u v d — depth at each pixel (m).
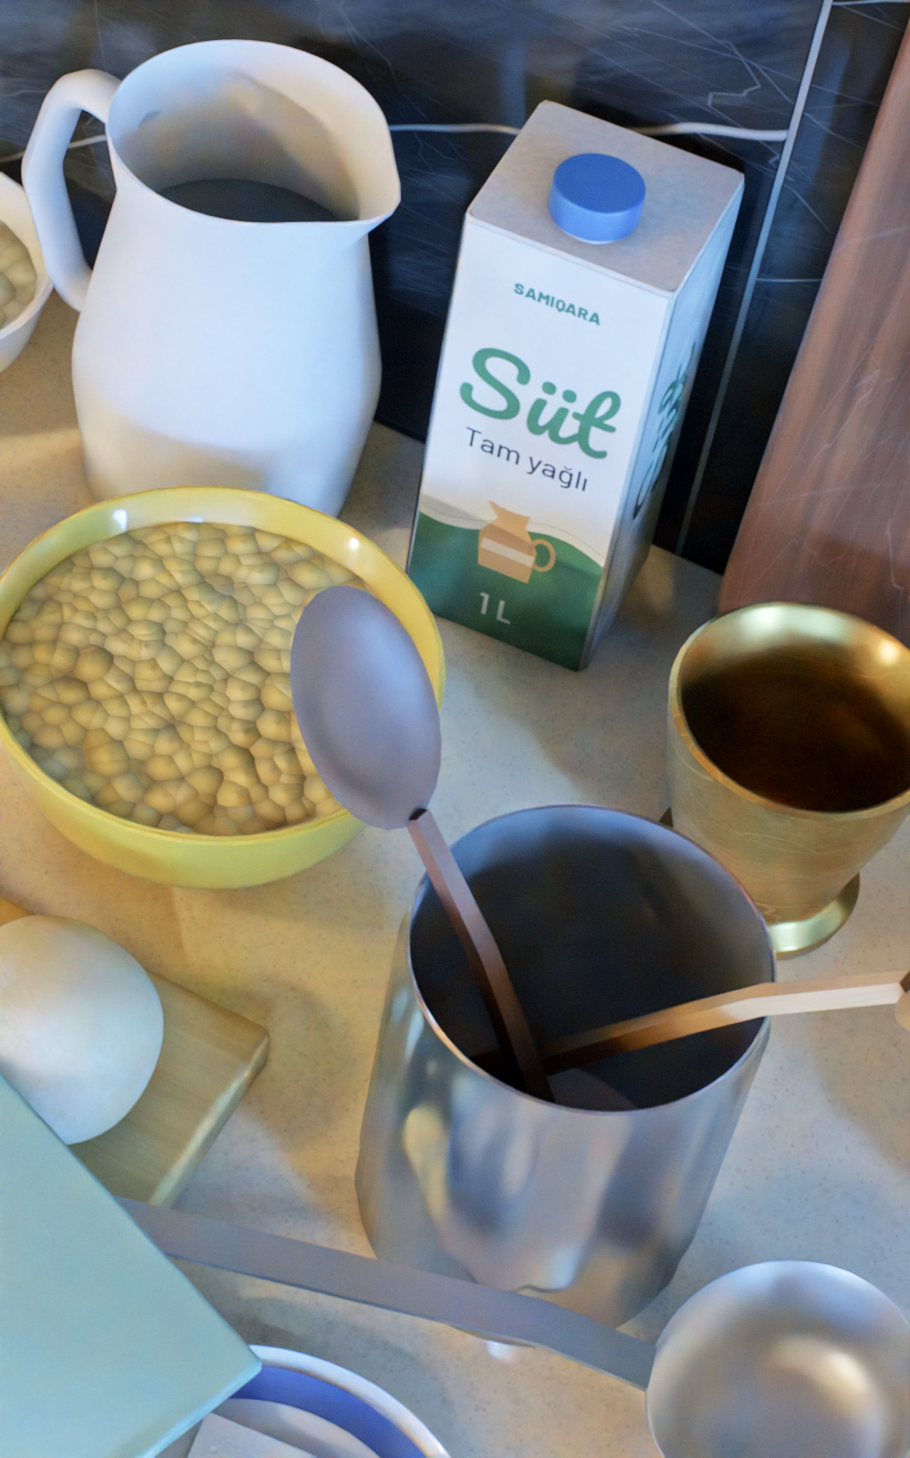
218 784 0.954
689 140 1.001
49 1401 0.822
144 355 1.028
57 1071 0.888
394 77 1.043
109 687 0.975
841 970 1.018
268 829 0.948
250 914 1.003
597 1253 0.862
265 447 1.045
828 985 0.800
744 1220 0.950
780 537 1.031
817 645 1.003
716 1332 0.901
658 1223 0.861
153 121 1.034
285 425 1.042
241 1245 0.885
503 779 1.054
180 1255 0.883
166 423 1.039
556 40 0.999
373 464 1.146
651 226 0.964
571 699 1.082
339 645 0.821
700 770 0.948
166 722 0.967
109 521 1.017
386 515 1.130
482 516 1.050
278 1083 0.961
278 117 1.049
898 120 0.923
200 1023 0.949
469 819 1.041
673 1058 0.936
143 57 1.092
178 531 1.025
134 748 0.960
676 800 0.980
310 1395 0.872
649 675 1.094
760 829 0.948
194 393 1.029
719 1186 0.957
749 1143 0.968
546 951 0.930
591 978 0.938
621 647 1.101
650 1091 0.956
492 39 1.011
